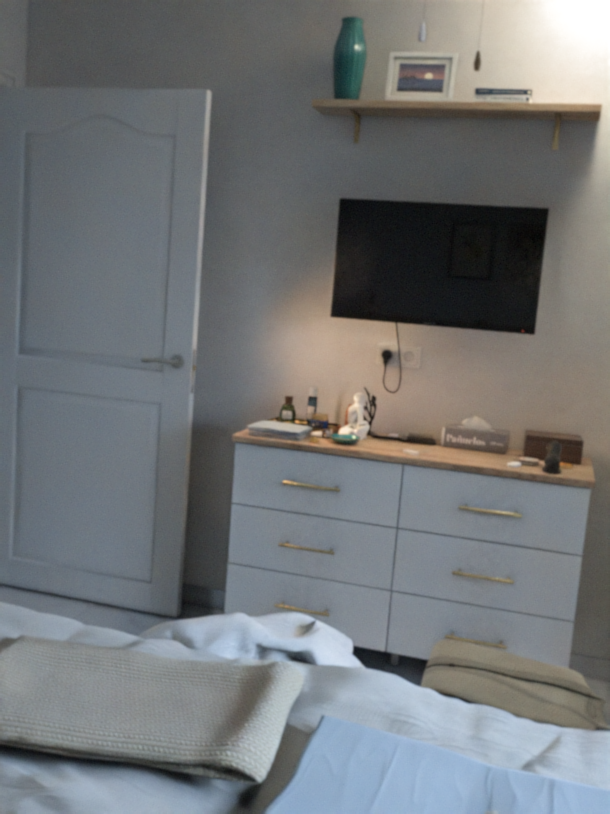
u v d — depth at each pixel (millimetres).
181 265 3284
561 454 2970
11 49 3484
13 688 1343
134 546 3477
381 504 2921
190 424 3374
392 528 2920
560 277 3092
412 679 3083
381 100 3052
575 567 2765
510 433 3203
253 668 1453
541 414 3164
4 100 3416
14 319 3514
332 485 2962
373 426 3346
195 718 1289
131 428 3422
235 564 3099
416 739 1354
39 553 3607
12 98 3405
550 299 3110
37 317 3485
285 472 3005
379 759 1262
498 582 2840
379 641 2978
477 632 2878
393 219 3037
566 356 3117
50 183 3401
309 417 3270
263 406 3463
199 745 1206
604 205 3025
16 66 3526
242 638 1806
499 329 2978
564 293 3095
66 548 3568
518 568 2816
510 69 3061
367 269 3083
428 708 1463
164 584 3457
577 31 2987
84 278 3406
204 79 3380
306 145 3296
